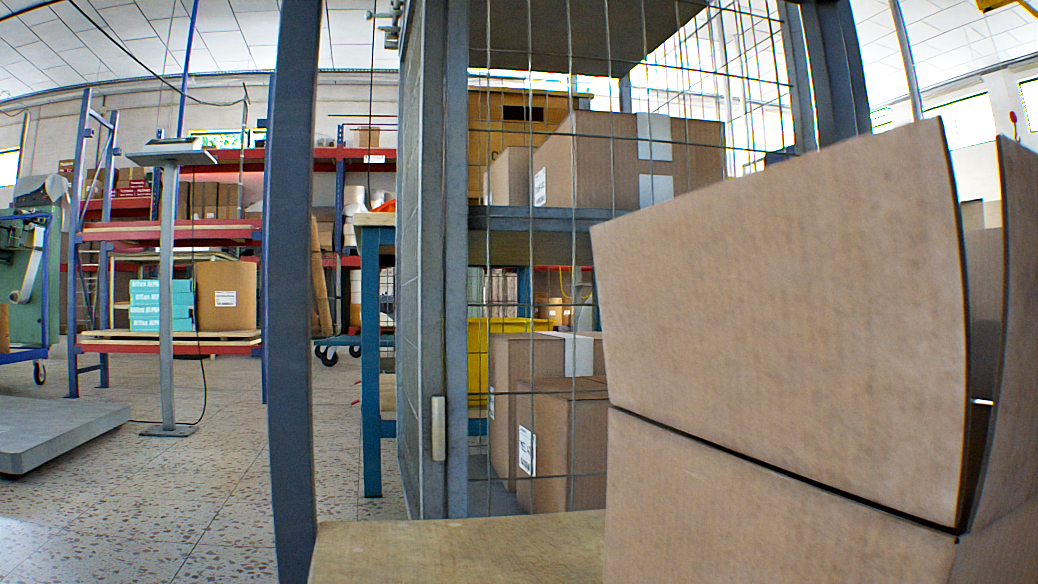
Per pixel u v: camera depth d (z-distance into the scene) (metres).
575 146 0.893
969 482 0.341
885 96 10.346
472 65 1.466
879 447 0.179
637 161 0.904
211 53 9.159
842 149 0.184
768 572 0.238
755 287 0.246
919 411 0.160
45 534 1.044
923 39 7.407
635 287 0.364
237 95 10.809
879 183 0.169
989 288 0.342
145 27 7.816
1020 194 0.132
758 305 0.245
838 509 0.199
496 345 1.305
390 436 1.556
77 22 7.091
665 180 0.907
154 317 3.046
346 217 10.021
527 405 1.045
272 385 0.628
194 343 2.977
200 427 2.363
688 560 0.309
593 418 0.864
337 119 11.102
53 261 5.772
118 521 1.216
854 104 0.762
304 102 0.635
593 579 0.520
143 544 1.108
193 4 7.371
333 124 11.090
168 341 2.217
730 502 0.273
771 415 0.242
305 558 0.631
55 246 5.810
